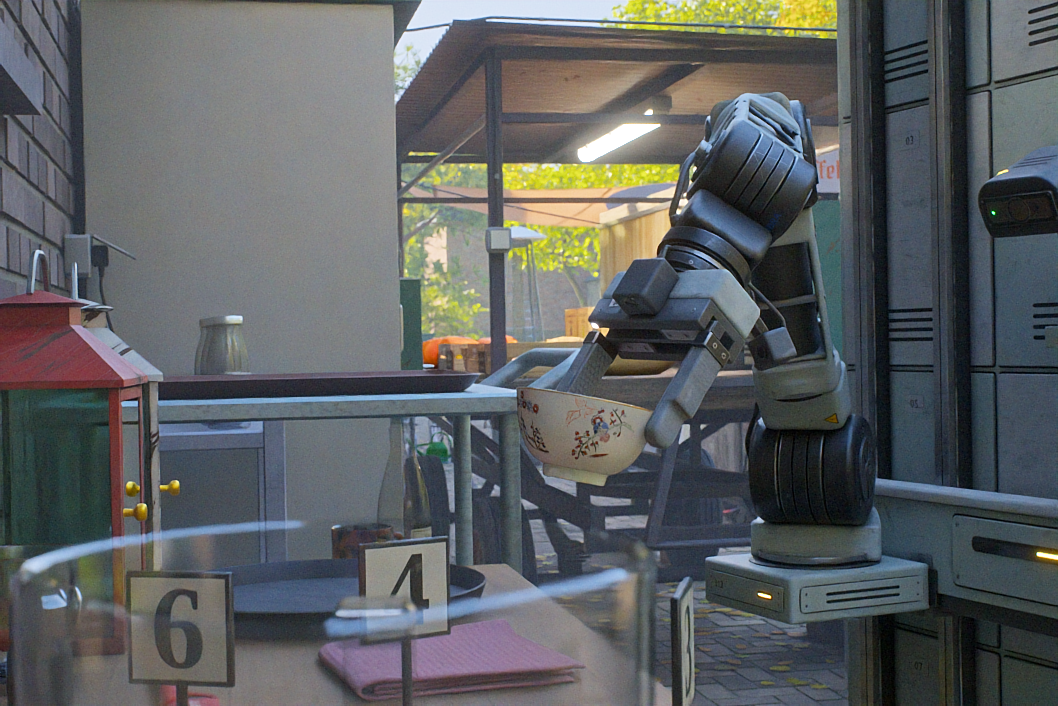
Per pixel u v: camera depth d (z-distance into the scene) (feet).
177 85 10.265
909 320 5.699
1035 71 5.078
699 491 16.657
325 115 10.462
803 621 5.094
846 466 5.201
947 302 5.358
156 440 4.554
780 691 15.990
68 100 10.158
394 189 10.558
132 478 4.143
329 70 10.466
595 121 15.528
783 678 16.611
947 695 5.394
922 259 5.625
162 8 10.243
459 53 16.378
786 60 15.914
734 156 3.562
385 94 10.543
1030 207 4.378
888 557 5.475
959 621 5.375
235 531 10.355
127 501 4.036
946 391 5.365
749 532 16.116
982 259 5.330
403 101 19.537
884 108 5.801
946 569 5.236
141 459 4.316
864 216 5.772
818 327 5.120
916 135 5.639
